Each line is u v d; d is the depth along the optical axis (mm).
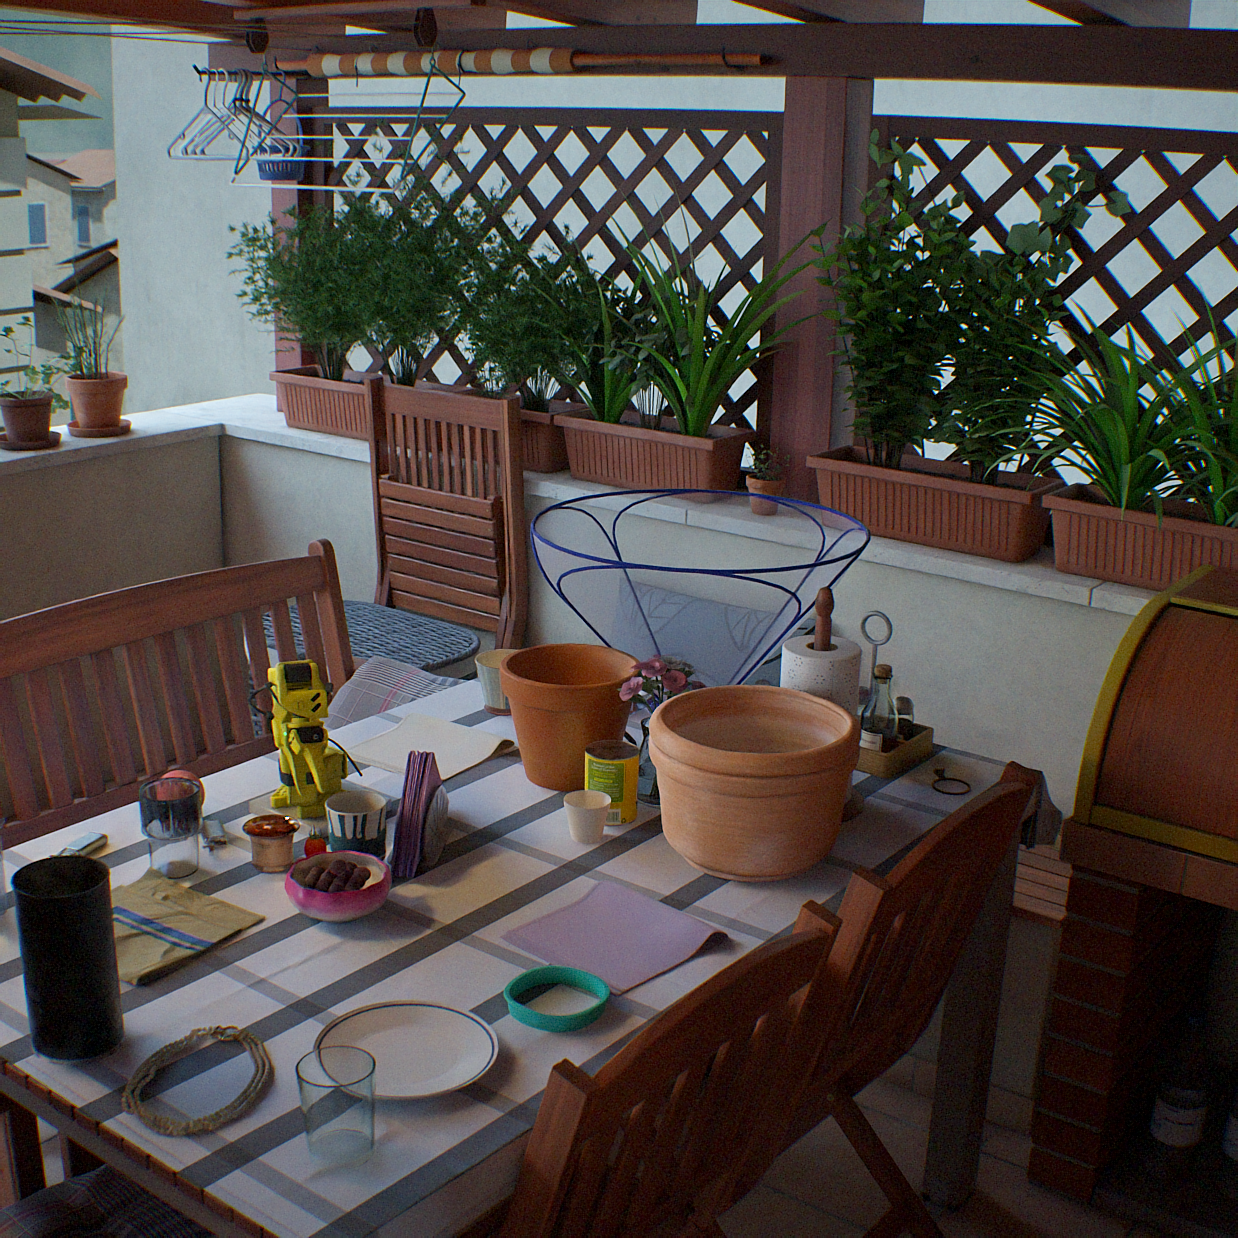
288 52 4272
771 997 1785
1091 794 2522
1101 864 2533
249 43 3801
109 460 4196
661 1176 1810
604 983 1849
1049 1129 2718
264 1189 1501
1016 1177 2787
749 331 3449
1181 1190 2677
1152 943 2650
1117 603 2978
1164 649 2537
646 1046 1570
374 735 2630
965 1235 2634
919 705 3314
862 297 3219
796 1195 2742
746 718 2303
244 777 2450
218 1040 1750
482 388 3976
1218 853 2409
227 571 3168
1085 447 3045
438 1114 1630
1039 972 2833
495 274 3825
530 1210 1593
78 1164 2046
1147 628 2576
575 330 3718
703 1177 1922
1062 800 3159
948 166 3264
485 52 3803
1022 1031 2880
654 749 2152
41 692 2854
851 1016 2100
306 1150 1564
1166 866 2465
